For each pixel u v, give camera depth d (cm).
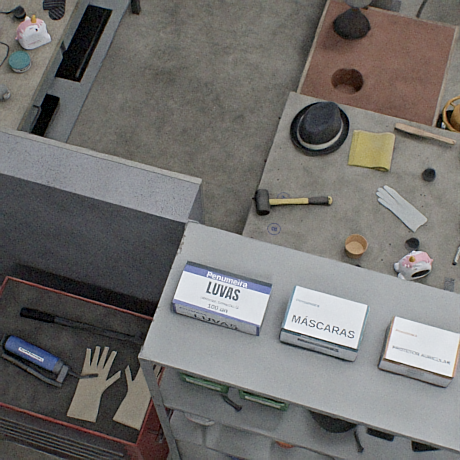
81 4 409.9
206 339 220.1
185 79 481.7
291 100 389.8
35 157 277.0
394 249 358.6
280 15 499.8
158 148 463.3
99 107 474.5
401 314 222.4
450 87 478.0
